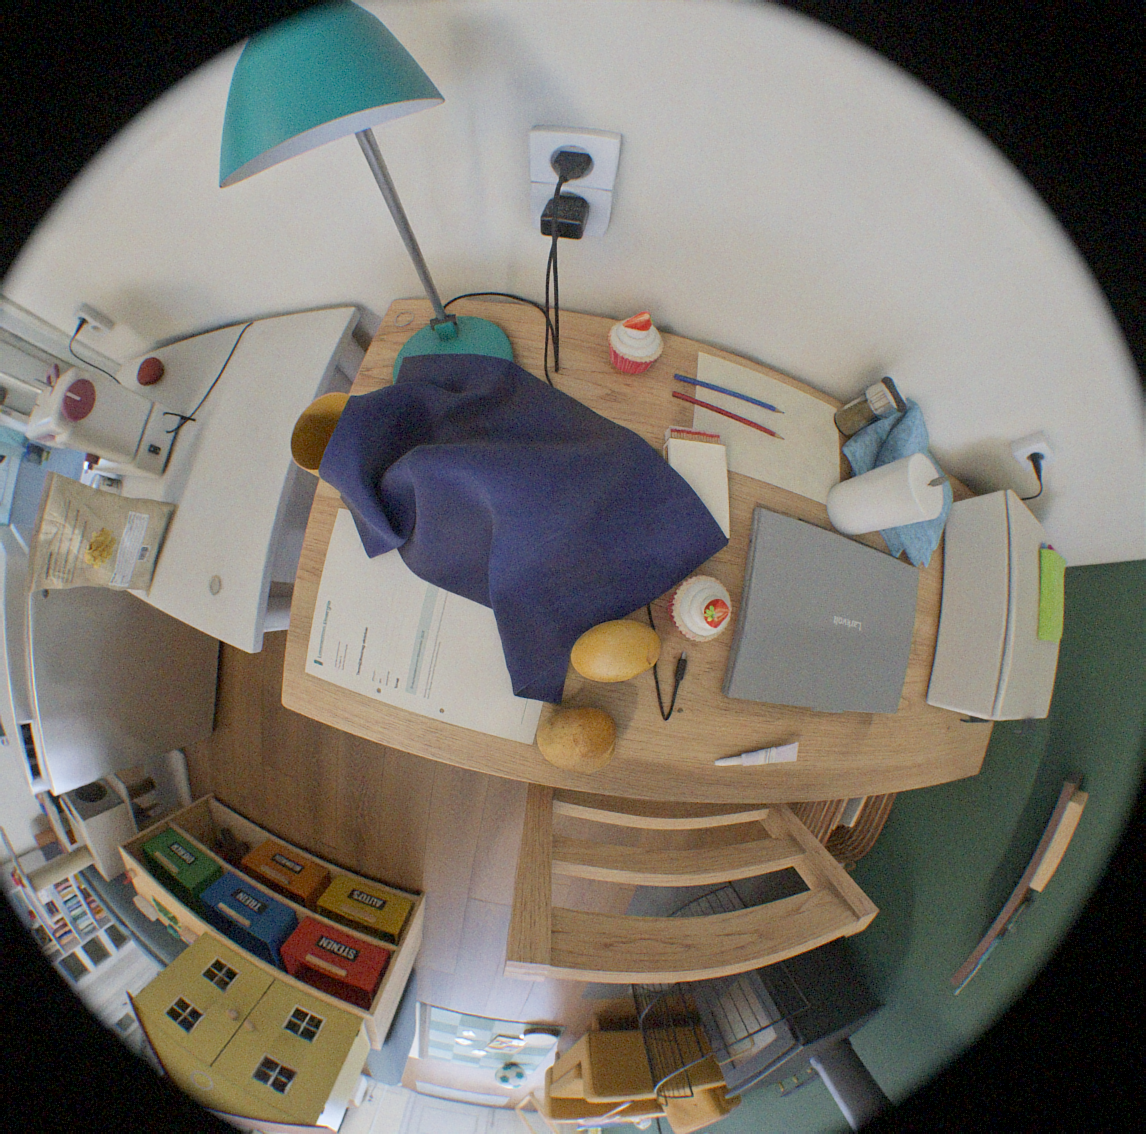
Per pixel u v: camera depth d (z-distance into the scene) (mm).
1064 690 291
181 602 405
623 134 151
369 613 394
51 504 162
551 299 412
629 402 406
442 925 1096
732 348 418
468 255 340
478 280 387
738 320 361
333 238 288
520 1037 1048
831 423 407
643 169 187
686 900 1100
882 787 388
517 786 1124
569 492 334
